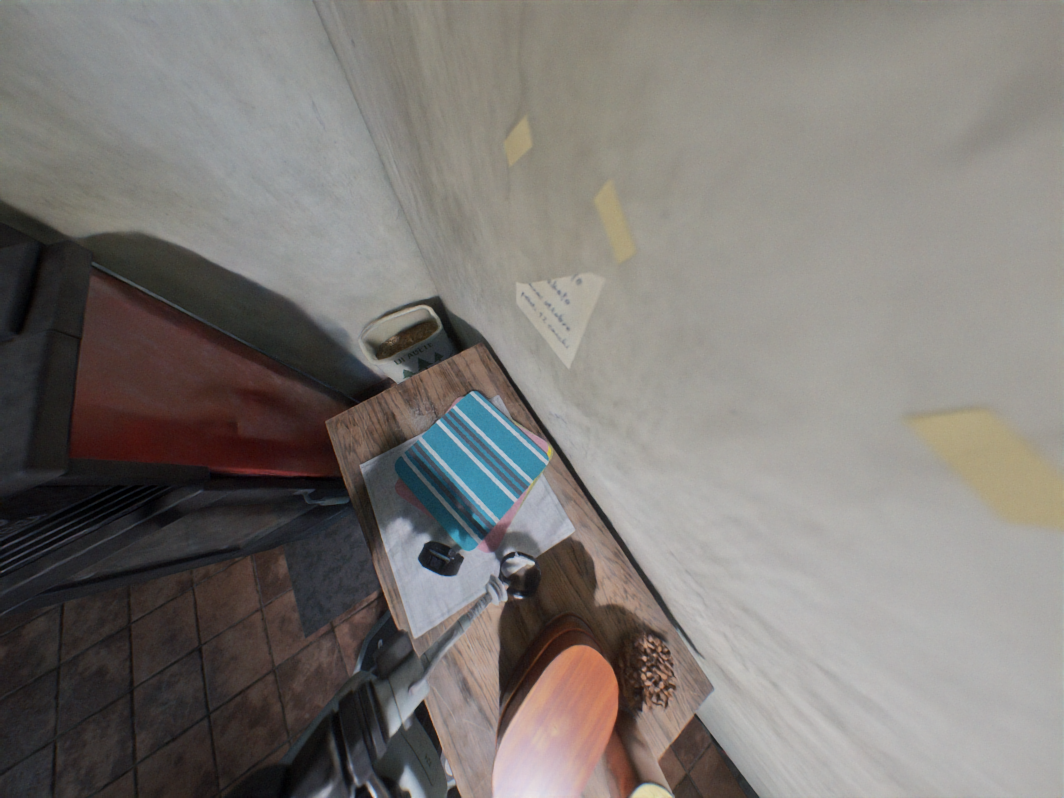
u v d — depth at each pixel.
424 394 0.524
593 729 0.271
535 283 0.239
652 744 0.329
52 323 0.314
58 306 0.327
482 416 0.504
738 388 0.113
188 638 0.882
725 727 0.514
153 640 0.872
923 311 0.058
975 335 0.054
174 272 0.572
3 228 0.373
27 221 0.411
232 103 0.440
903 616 0.096
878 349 0.068
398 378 0.988
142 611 0.903
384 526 0.419
